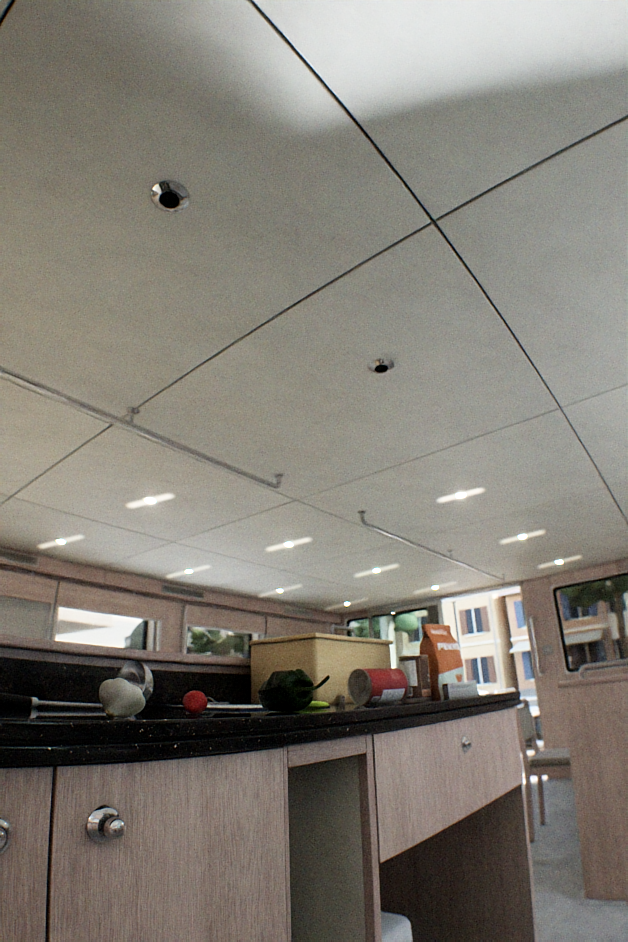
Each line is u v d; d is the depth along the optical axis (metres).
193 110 0.851
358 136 0.914
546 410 1.895
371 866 0.655
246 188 1.018
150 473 2.317
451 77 0.800
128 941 0.375
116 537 3.191
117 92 0.804
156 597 4.364
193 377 1.647
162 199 1.017
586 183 0.992
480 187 1.018
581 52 0.738
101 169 0.948
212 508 2.752
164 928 0.405
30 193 0.980
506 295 1.328
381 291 1.316
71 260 1.165
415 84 0.815
